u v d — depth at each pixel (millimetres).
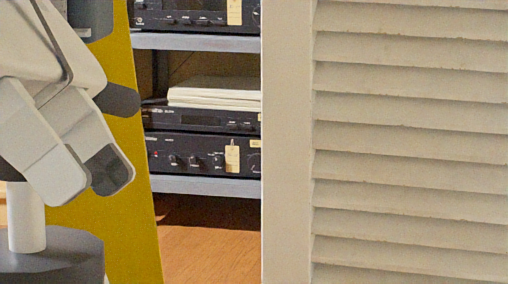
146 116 3594
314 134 1346
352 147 1329
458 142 1300
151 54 3990
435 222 1331
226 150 3541
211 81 3681
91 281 851
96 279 856
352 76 1320
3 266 832
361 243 1363
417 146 1309
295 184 1356
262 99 1347
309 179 1350
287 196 1362
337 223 1359
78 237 889
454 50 1281
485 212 1300
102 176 577
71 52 588
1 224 3681
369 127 1333
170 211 3804
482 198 1308
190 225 3677
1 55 464
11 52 480
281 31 1324
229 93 3539
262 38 1332
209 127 3554
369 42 1310
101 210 2120
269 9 1323
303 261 1372
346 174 1338
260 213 3783
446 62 1277
